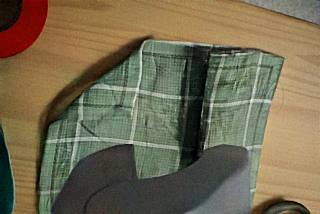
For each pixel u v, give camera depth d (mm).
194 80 393
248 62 387
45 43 351
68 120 373
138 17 364
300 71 420
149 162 407
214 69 375
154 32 371
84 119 362
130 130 392
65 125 374
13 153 372
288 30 403
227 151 239
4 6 334
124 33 365
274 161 445
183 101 397
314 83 428
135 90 374
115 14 358
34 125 369
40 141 375
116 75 360
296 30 405
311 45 414
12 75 352
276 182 454
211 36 385
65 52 357
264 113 420
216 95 383
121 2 356
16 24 323
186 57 383
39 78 358
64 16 348
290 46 409
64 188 198
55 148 378
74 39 356
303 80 424
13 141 369
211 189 186
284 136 438
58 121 367
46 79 360
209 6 376
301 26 405
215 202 185
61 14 347
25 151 374
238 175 203
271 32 399
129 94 374
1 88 353
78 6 348
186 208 173
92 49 362
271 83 411
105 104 366
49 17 345
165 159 410
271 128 431
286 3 1231
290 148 445
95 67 367
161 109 394
